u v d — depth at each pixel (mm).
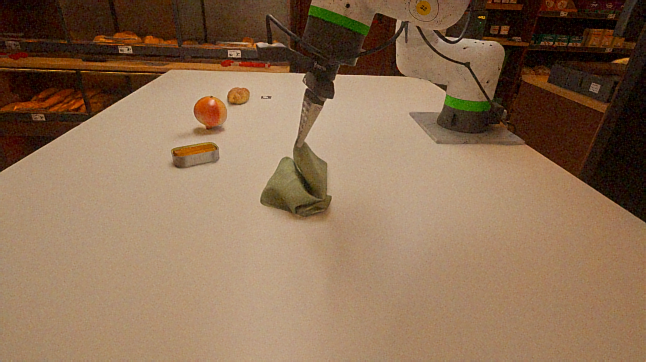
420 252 552
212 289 466
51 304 433
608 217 669
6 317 413
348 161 846
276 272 499
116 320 416
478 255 552
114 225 581
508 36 3998
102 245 535
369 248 556
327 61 567
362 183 749
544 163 885
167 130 979
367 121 1125
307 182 709
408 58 1036
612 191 1502
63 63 1785
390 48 4083
